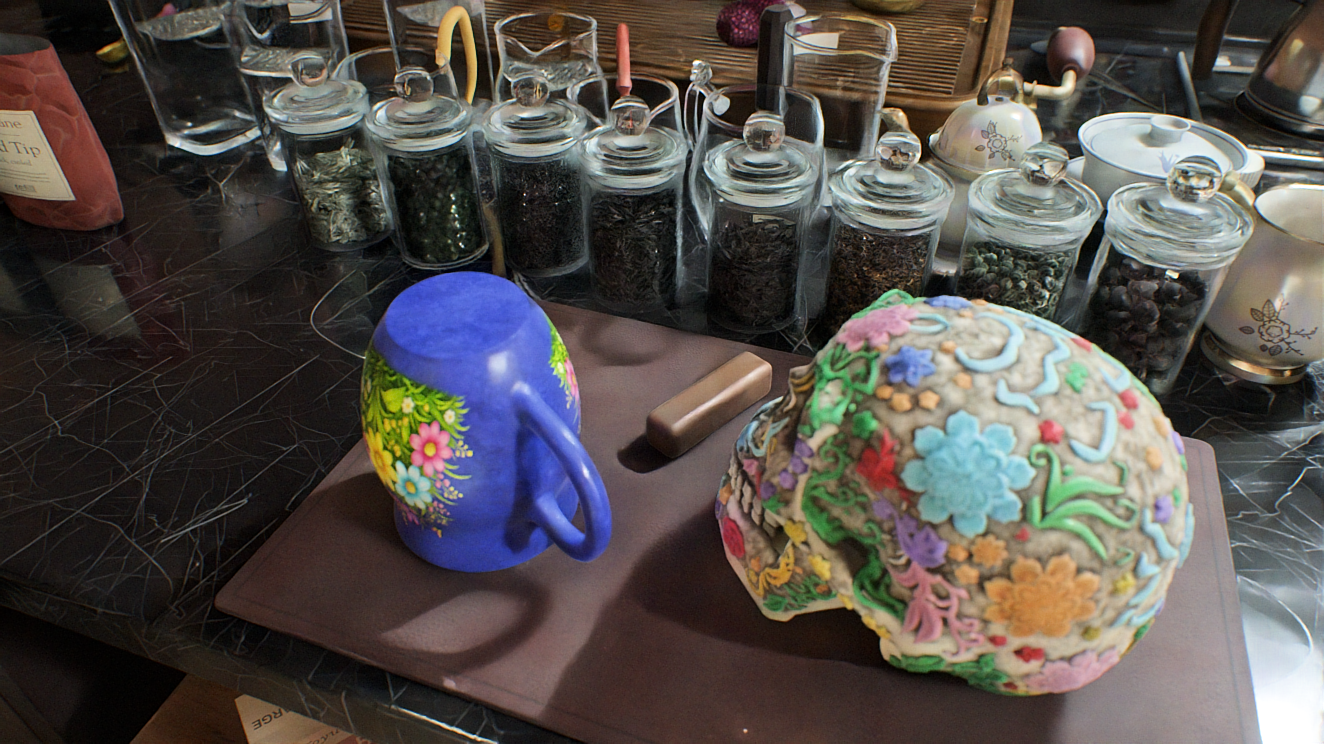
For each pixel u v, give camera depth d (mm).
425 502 383
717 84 777
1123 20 1805
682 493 457
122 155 787
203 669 413
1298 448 485
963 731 355
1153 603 317
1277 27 1725
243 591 412
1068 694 367
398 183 601
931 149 611
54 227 686
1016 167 586
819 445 323
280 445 493
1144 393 323
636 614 399
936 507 298
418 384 354
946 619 312
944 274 597
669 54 826
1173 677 373
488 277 394
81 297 611
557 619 398
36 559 432
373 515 447
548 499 403
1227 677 373
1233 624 393
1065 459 291
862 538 330
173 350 563
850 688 370
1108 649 317
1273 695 371
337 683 378
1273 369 523
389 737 385
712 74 783
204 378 541
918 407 305
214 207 711
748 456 392
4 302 607
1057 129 815
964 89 765
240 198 723
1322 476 468
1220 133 650
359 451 484
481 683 373
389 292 613
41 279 629
